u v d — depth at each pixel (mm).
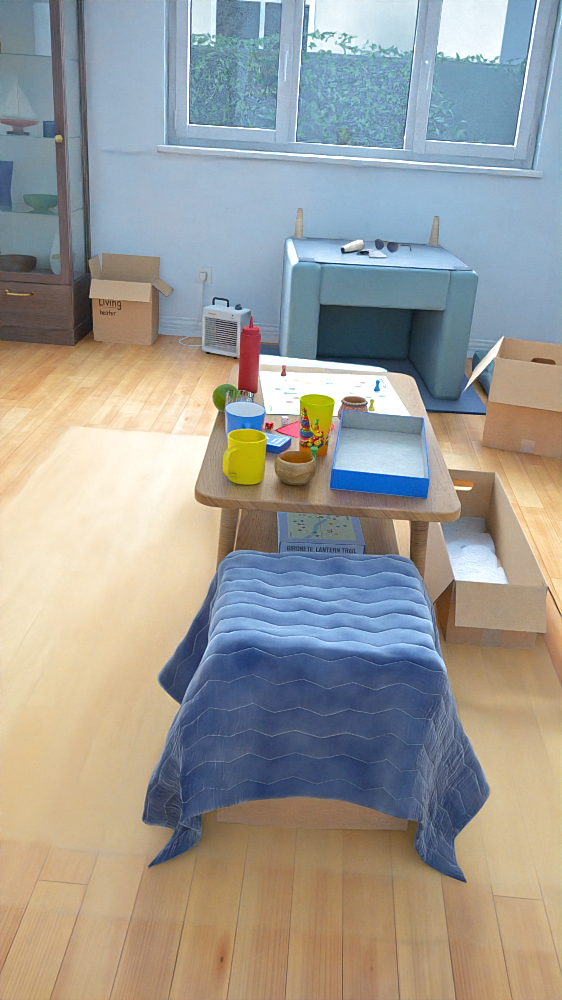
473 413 3714
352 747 1438
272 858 1478
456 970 1306
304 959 1308
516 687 1961
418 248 4094
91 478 2872
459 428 3547
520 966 1319
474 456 3268
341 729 1419
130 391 3729
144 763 1669
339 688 1388
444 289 3623
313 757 1441
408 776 1362
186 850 1456
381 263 3637
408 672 1391
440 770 1465
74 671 1918
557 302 4451
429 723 1386
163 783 1425
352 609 1534
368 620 1503
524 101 4151
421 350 4080
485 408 3769
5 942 1304
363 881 1446
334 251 3858
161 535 2532
